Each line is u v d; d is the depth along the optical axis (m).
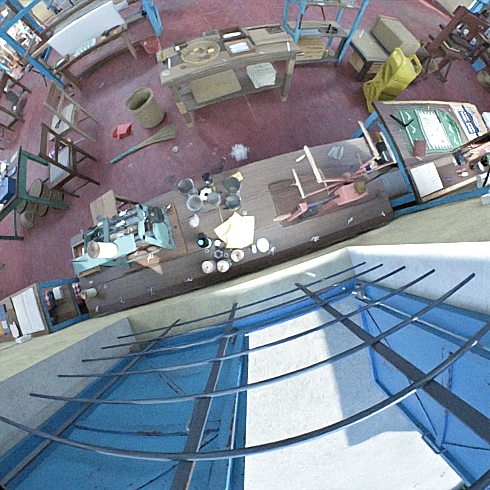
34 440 0.182
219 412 0.361
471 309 0.264
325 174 1.055
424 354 0.402
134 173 1.857
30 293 0.811
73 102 1.422
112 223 0.762
